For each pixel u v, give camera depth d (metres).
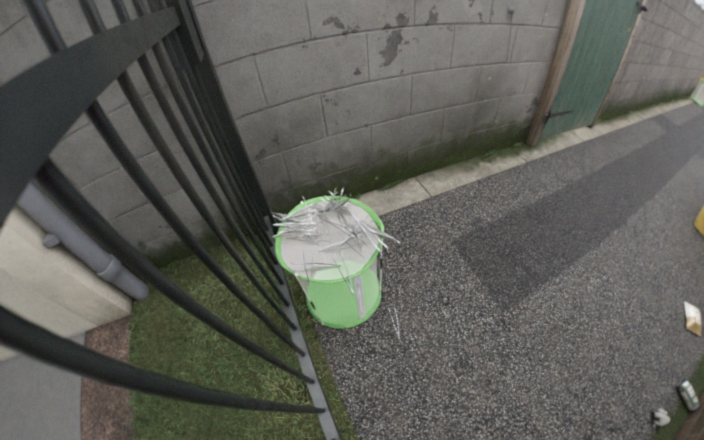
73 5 0.439
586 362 0.868
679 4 1.117
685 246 1.093
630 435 0.622
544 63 1.308
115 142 0.205
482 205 1.475
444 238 1.359
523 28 1.082
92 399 0.906
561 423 0.744
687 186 1.420
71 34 0.494
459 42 1.063
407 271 1.262
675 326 0.833
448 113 1.376
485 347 0.997
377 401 0.919
